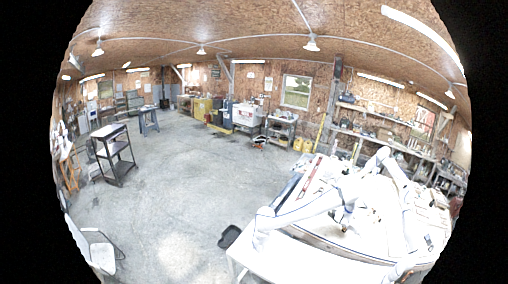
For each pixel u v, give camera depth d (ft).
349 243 2.450
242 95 17.266
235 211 6.820
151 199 6.322
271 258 2.245
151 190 6.908
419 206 2.747
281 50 9.969
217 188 8.201
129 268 2.577
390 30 2.635
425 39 1.682
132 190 6.410
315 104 13.205
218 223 6.005
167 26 4.647
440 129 6.337
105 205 4.576
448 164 5.436
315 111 13.388
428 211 2.403
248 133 16.970
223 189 8.196
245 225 6.113
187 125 17.603
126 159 8.915
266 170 10.484
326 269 1.961
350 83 10.990
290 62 13.262
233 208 6.984
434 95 6.318
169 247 4.297
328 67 11.600
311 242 2.858
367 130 11.196
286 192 4.207
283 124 15.538
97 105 13.300
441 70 2.283
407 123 8.375
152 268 3.158
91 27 1.443
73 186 3.717
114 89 15.639
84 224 2.499
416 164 8.245
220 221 6.128
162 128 15.848
